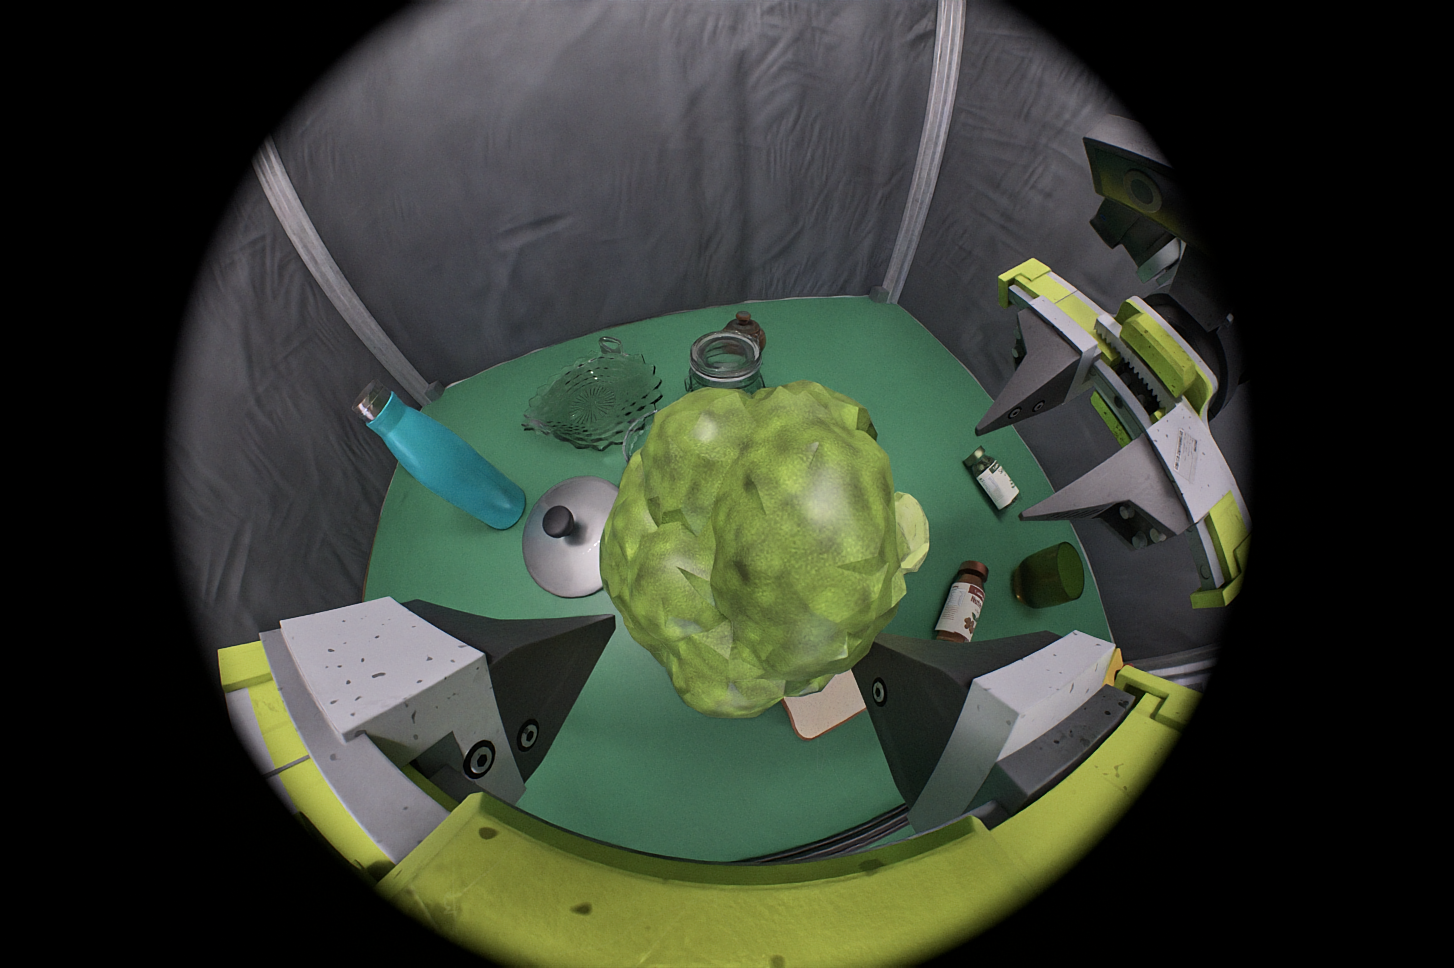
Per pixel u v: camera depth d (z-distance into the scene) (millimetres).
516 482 366
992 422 84
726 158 320
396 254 249
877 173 343
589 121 222
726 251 479
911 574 264
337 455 253
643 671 235
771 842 118
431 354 455
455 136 152
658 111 234
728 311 572
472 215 279
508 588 282
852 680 204
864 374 444
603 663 239
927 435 367
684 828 133
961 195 280
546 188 296
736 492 57
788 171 346
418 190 188
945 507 302
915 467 339
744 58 164
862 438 55
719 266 507
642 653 245
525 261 392
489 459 394
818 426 56
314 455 201
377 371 359
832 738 182
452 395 512
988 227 266
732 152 311
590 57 128
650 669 236
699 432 66
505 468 381
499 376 522
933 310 495
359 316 267
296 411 160
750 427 65
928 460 343
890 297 580
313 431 199
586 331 559
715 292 561
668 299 555
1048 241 171
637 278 492
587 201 340
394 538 315
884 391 420
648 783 165
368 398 129
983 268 321
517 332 506
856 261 532
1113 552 153
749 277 547
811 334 512
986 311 358
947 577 254
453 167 194
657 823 137
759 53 155
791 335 511
